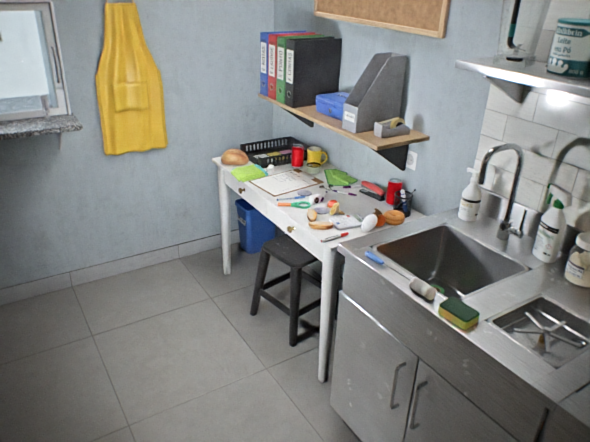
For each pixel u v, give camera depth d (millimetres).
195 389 2324
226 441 2079
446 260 1962
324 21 2635
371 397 1830
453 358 1427
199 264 3274
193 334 2663
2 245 2708
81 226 2901
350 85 2566
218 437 2095
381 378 1750
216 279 3128
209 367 2452
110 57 2616
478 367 1353
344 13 2465
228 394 2304
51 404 2218
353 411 1959
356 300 1779
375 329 1719
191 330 2691
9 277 2794
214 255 3380
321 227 2130
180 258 3331
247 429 2136
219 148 3185
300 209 2313
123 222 3031
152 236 3172
